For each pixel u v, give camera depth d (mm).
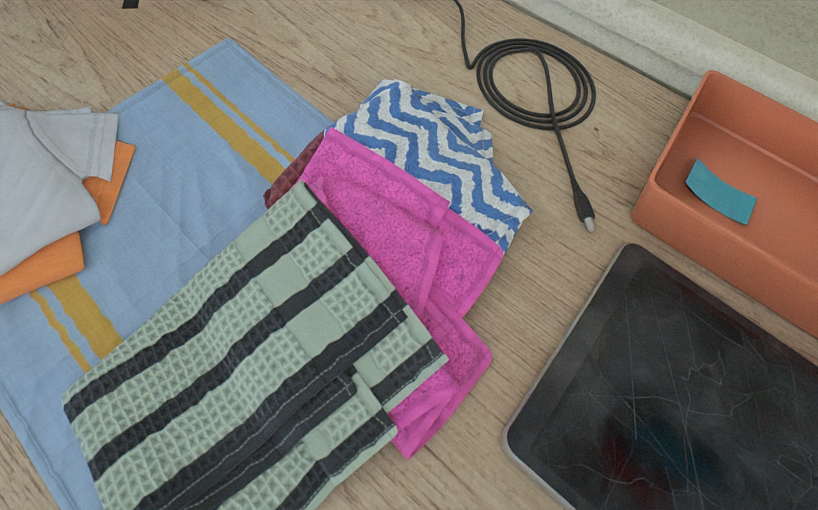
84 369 361
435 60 557
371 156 413
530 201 456
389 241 384
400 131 440
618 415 344
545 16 617
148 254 416
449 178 416
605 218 447
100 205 435
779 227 440
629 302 393
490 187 425
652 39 534
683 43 518
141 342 361
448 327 369
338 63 551
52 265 392
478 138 481
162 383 348
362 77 540
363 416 329
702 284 411
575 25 599
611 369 362
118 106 506
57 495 314
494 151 488
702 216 394
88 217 413
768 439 335
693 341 375
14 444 331
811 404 348
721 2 503
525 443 333
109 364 350
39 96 511
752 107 481
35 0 597
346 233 372
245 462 323
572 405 348
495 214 415
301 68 545
